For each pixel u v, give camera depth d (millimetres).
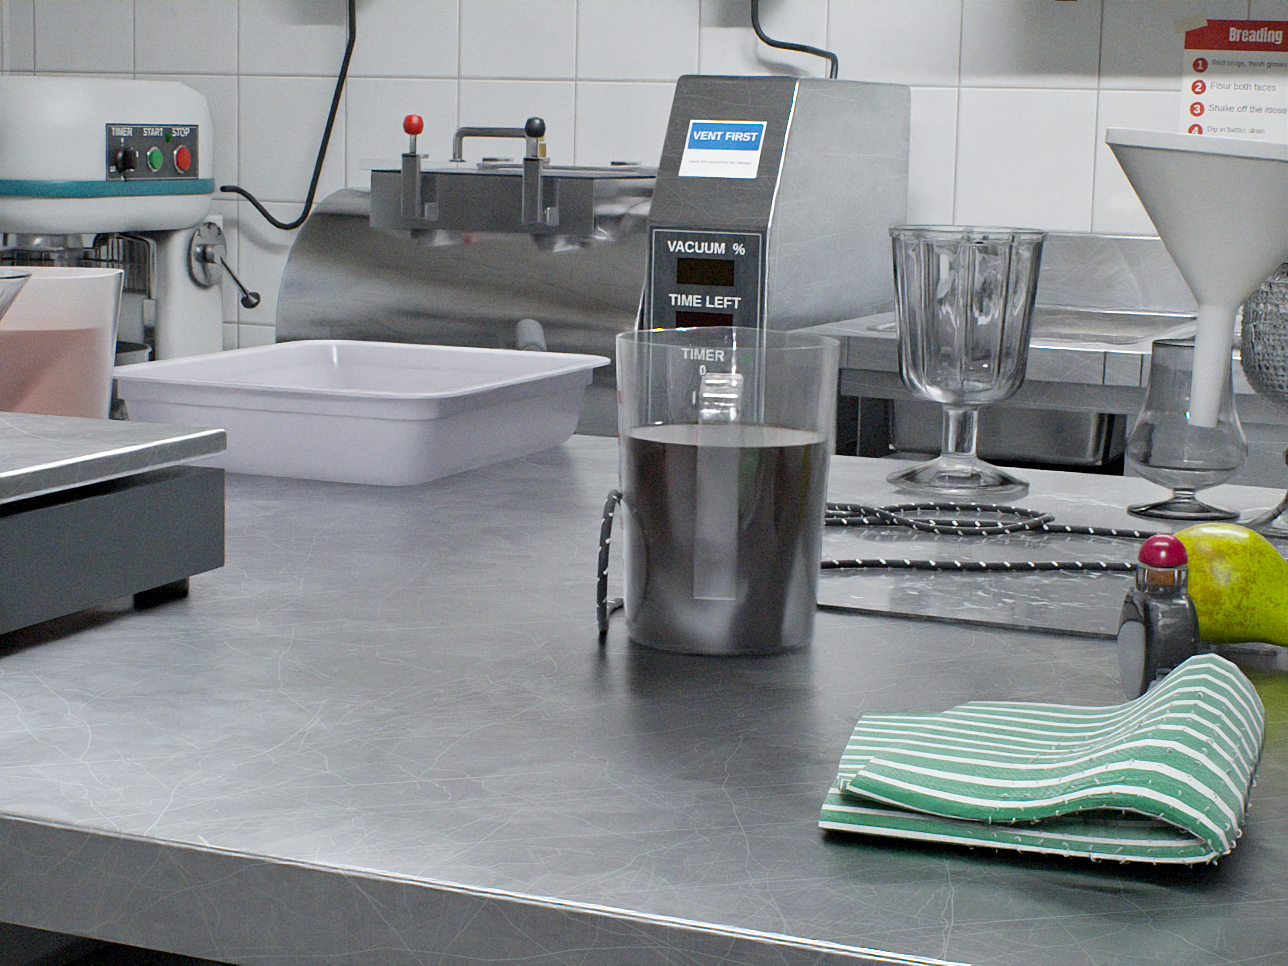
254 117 4019
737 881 798
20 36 4183
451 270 3294
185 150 3808
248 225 4048
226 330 4089
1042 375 2827
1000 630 1209
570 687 1065
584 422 3233
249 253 4053
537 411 1775
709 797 896
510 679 1078
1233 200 1046
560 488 1642
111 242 3904
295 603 1234
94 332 1494
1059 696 1070
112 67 4117
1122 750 840
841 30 3604
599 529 1481
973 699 1061
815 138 3114
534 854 822
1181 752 835
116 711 1004
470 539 1435
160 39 4073
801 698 1055
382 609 1224
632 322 3174
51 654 1106
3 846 858
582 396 1849
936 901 782
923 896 787
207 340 3959
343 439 1624
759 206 3008
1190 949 741
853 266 3285
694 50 3700
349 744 960
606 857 820
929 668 1120
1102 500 1629
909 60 3569
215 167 4060
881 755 867
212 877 824
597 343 3192
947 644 1173
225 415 1653
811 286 3143
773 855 827
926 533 1479
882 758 864
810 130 3095
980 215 3554
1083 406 2846
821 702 1049
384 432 1611
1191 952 739
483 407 1679
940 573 1347
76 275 3745
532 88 3814
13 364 1469
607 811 875
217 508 1254
